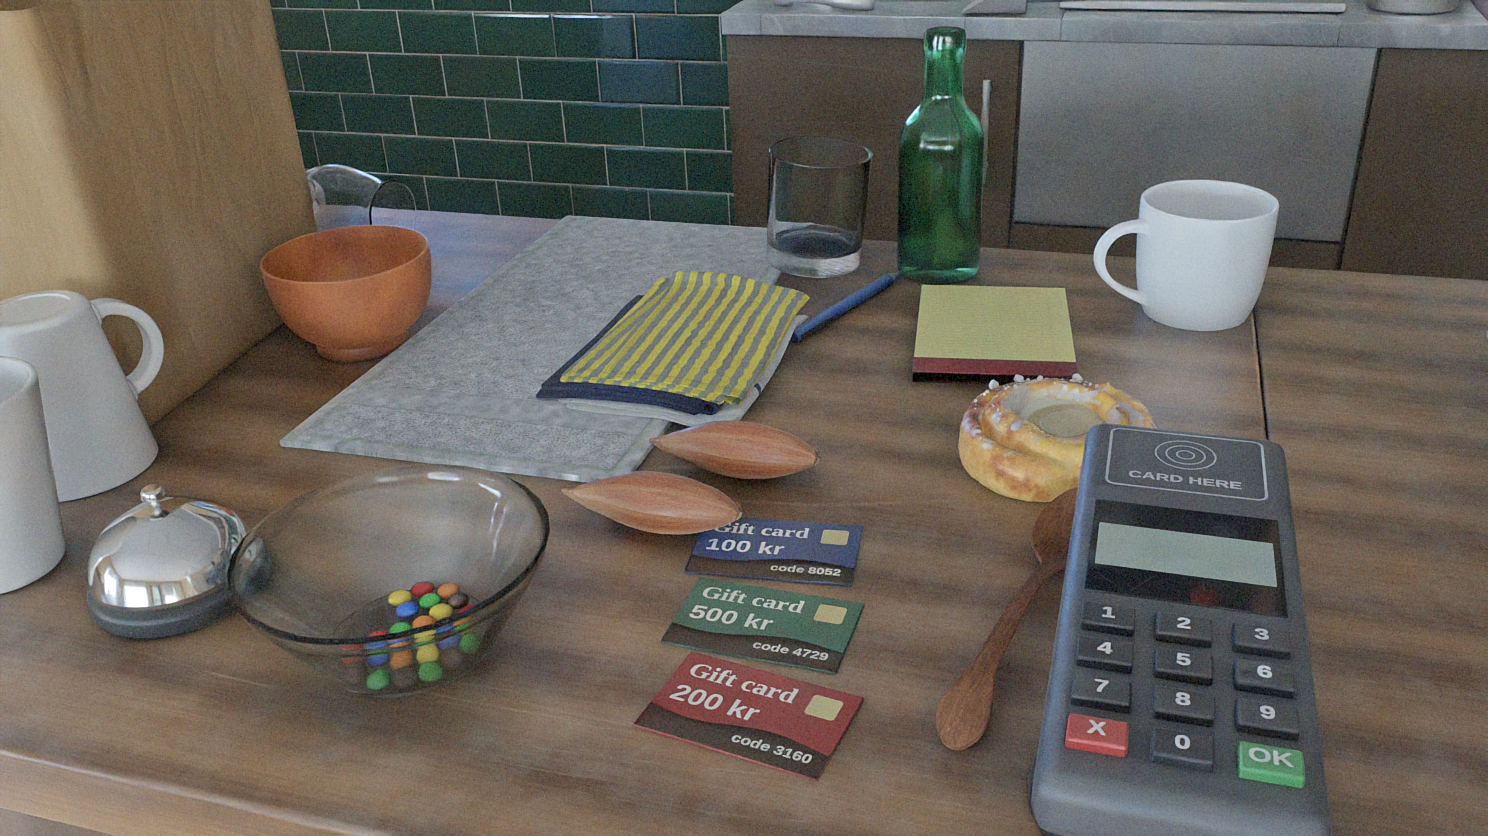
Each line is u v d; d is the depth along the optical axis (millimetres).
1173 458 561
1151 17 1947
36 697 580
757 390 815
